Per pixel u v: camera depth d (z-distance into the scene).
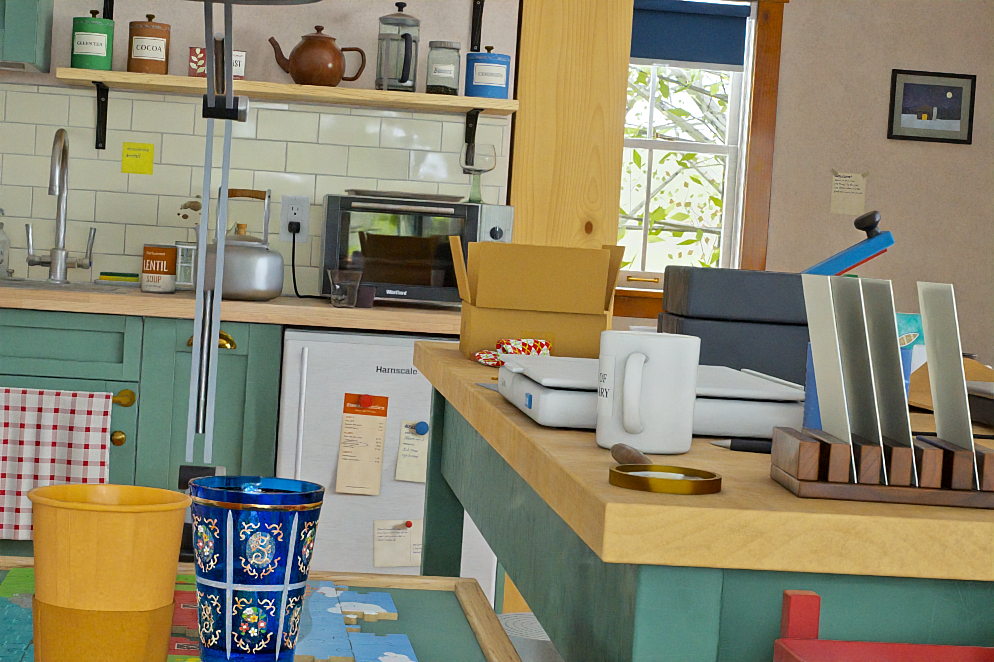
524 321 2.910
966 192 7.654
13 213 5.040
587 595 1.741
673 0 7.487
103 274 4.997
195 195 5.083
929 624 1.452
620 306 7.526
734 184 7.640
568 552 1.863
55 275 4.908
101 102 5.043
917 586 1.450
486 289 2.892
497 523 2.441
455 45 4.968
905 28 7.600
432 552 3.285
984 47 7.634
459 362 2.836
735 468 1.655
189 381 4.544
